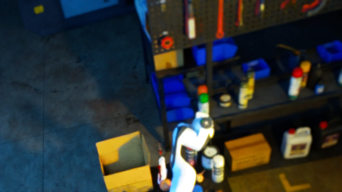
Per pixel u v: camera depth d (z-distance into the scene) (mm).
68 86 5230
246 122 4057
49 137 4699
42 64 5723
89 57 5523
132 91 4829
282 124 3661
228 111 2946
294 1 2495
